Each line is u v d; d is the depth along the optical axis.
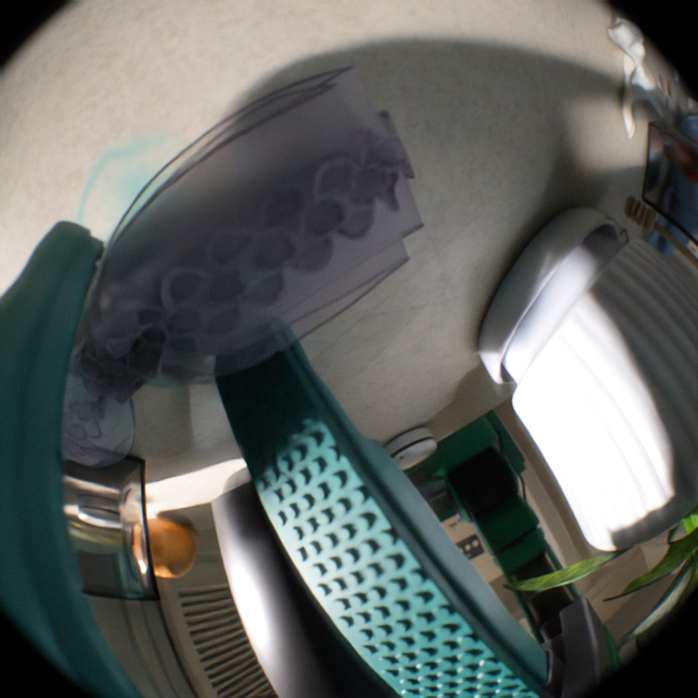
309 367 0.059
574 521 1.015
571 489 0.074
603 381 0.061
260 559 0.100
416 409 0.172
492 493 0.366
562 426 0.078
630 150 0.064
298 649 0.065
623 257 0.058
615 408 0.055
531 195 0.077
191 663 0.230
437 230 0.077
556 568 0.225
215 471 0.145
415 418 0.184
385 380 0.130
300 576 0.093
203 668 0.239
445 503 0.519
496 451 0.425
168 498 0.161
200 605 0.443
